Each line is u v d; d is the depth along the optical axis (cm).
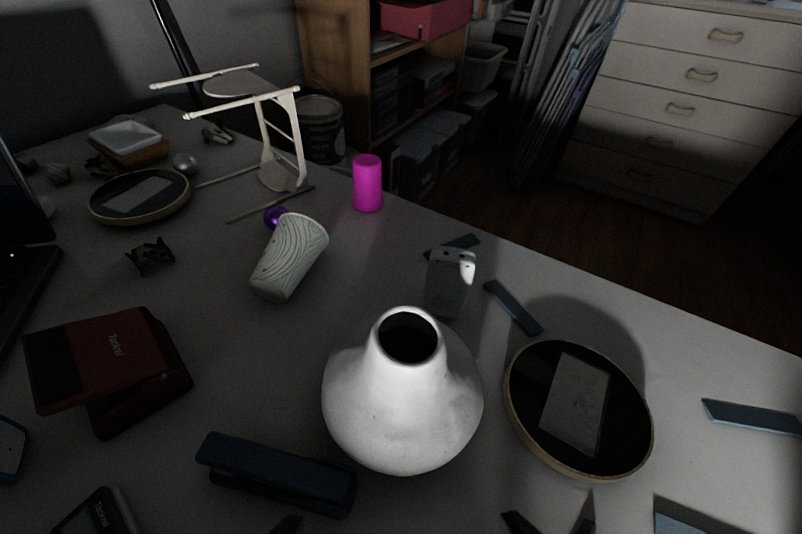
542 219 181.7
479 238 58.2
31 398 37.0
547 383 38.4
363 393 28.9
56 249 50.2
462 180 204.5
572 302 49.5
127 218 54.4
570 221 181.6
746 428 38.1
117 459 33.4
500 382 40.6
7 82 67.2
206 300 46.9
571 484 33.6
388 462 28.0
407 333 40.5
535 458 35.1
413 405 27.9
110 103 82.4
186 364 40.4
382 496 32.3
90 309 45.1
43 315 44.2
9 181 45.9
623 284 151.9
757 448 36.7
